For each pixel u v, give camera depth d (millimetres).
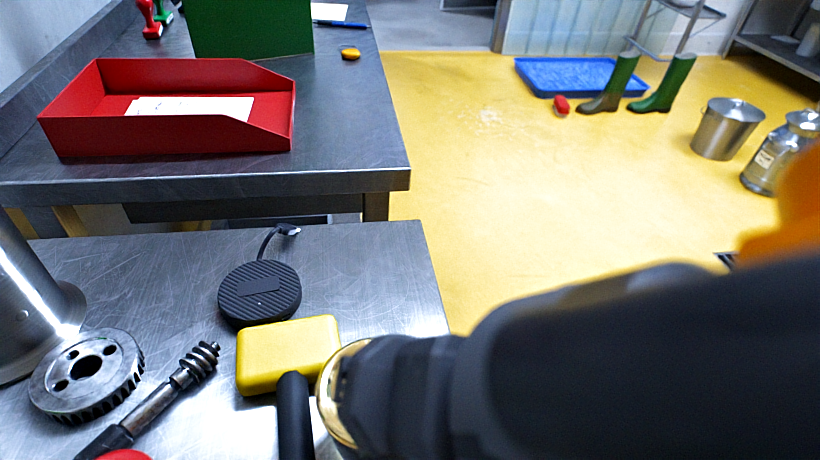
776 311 51
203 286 456
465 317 1551
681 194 2193
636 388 64
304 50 875
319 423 357
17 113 600
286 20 825
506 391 90
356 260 497
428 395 170
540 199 2097
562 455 82
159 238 505
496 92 2970
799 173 93
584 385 72
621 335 69
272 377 360
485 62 3364
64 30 845
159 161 584
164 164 580
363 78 819
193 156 597
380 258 501
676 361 59
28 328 367
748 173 2246
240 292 430
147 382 375
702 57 3722
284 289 437
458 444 145
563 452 81
